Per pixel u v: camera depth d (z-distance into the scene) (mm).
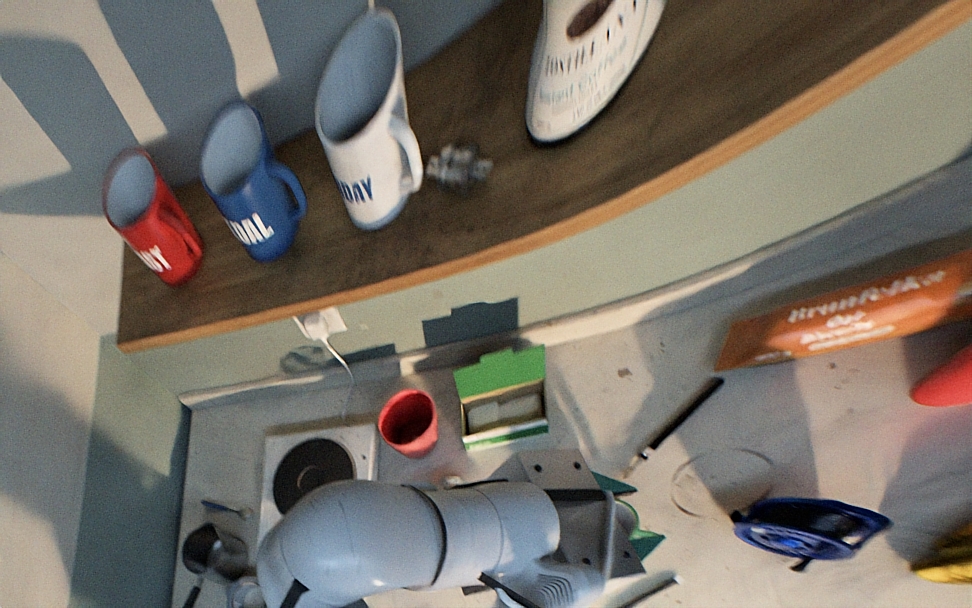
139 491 1233
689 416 913
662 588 889
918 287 814
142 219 679
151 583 1270
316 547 290
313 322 987
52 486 1032
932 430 834
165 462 1311
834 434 859
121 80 711
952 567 783
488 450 1043
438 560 338
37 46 711
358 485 308
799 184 821
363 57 593
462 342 1046
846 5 517
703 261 894
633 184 546
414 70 659
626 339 978
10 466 959
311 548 292
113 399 1165
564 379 1008
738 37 538
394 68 586
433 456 1086
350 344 1084
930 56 748
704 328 938
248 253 709
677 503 906
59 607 1048
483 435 998
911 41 507
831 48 514
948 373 805
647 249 864
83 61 707
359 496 302
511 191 592
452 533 346
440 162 599
